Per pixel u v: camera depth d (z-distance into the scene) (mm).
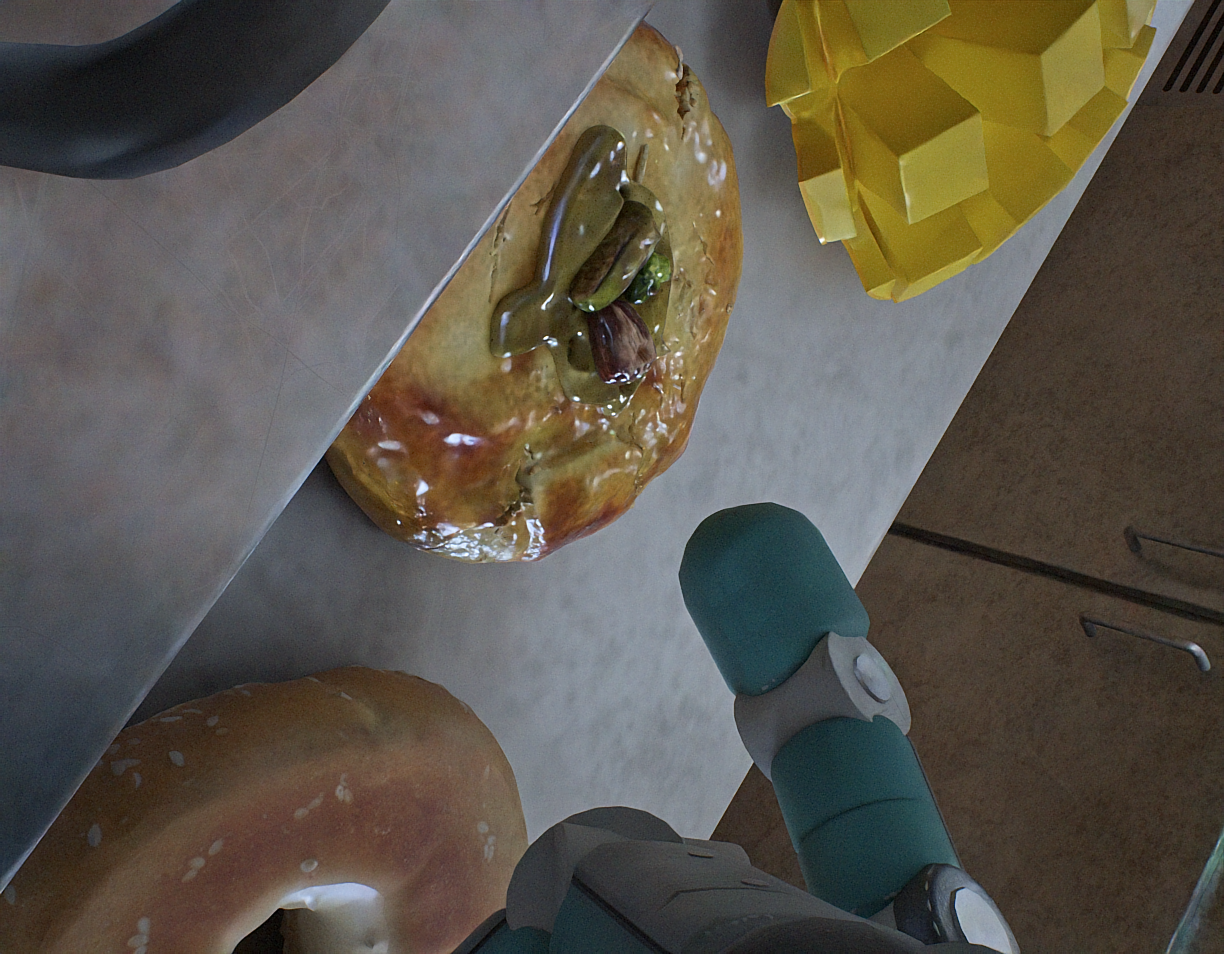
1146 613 1450
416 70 130
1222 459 1508
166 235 117
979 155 250
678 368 231
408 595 225
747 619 196
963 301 318
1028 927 1329
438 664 232
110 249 114
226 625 203
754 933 96
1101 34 267
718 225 229
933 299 309
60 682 118
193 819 173
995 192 276
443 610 230
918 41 265
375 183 130
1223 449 1514
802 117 253
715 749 288
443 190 135
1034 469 1607
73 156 90
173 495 122
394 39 128
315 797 185
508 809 213
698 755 284
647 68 216
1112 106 284
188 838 173
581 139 206
